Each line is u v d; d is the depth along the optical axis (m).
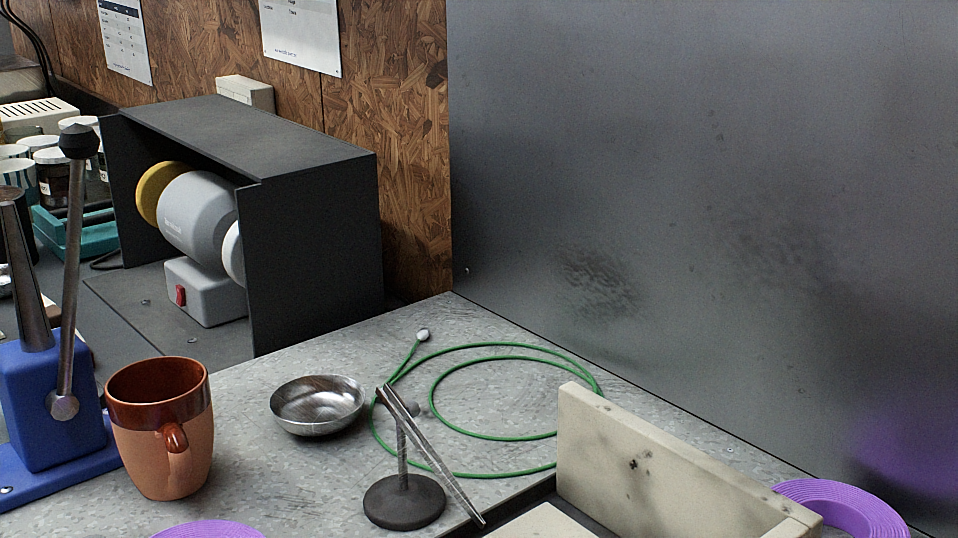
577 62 0.911
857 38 0.686
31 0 2.283
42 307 0.792
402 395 0.955
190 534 0.718
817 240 0.756
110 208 1.550
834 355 0.772
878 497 0.775
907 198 0.688
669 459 0.677
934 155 0.665
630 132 0.881
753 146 0.780
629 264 0.928
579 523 0.762
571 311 1.015
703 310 0.869
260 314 1.056
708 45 0.788
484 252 1.109
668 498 0.689
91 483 0.824
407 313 1.130
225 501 0.798
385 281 1.319
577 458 0.760
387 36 1.159
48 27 2.234
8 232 0.759
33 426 0.795
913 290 0.704
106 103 2.001
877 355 0.741
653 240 0.894
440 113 1.115
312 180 1.048
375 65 1.196
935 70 0.649
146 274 1.357
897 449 0.749
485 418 0.914
